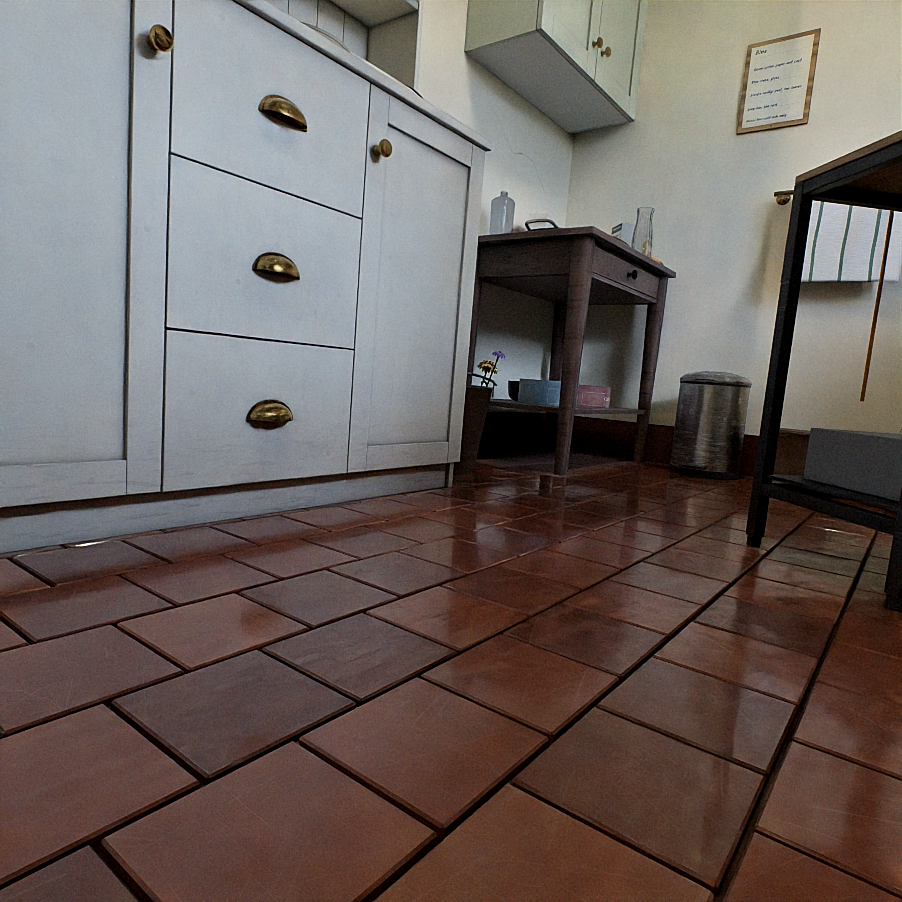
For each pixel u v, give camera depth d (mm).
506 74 2294
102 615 698
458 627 744
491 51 2141
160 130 936
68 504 936
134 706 524
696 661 701
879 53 2140
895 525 939
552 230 1987
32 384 856
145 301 953
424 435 1543
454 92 2150
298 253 1163
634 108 2588
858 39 2174
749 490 2065
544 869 383
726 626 816
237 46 1014
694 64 2503
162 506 1054
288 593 811
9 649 608
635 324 2700
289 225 1139
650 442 2686
